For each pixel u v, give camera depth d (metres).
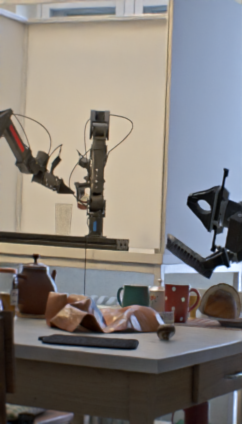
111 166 5.698
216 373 2.977
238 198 5.283
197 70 4.769
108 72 5.723
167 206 4.507
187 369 2.831
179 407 2.785
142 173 5.630
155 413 2.640
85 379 2.634
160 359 2.530
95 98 5.747
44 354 2.622
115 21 5.718
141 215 5.624
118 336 2.994
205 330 3.338
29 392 2.689
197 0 4.751
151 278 6.043
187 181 4.695
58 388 2.660
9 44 5.774
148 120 5.627
